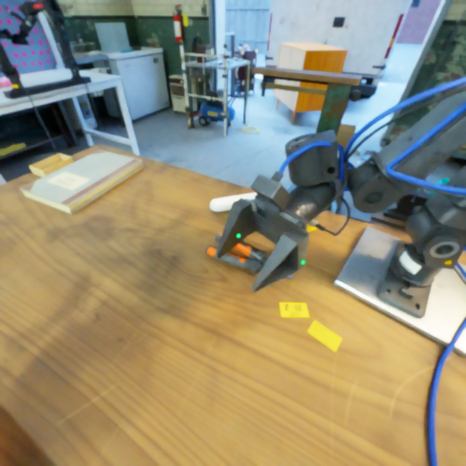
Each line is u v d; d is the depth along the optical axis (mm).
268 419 320
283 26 3848
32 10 1697
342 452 296
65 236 578
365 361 374
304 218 364
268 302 449
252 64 4618
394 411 327
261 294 462
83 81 1935
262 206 377
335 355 380
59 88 1797
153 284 478
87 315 428
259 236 582
